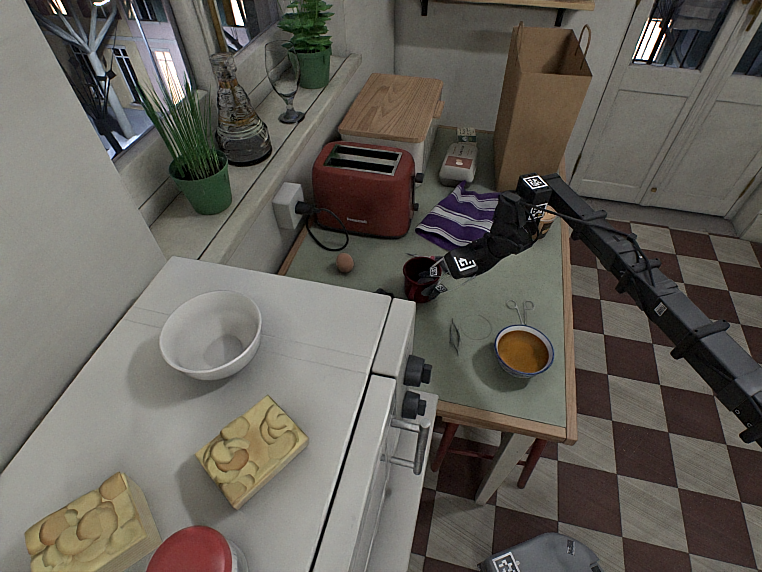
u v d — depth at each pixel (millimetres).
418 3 1821
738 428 1578
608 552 1328
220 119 920
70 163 503
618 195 2405
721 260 2141
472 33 1856
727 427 1582
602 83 1874
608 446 1545
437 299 1039
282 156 1002
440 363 924
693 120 2007
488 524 1387
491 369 913
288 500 383
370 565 574
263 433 388
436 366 919
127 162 768
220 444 380
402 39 1945
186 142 762
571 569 1167
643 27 1797
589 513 1402
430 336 970
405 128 1222
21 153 445
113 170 566
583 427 1593
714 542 1338
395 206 1087
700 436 1562
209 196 828
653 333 1861
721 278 2063
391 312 522
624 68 1930
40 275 491
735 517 1383
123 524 340
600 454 1527
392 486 640
